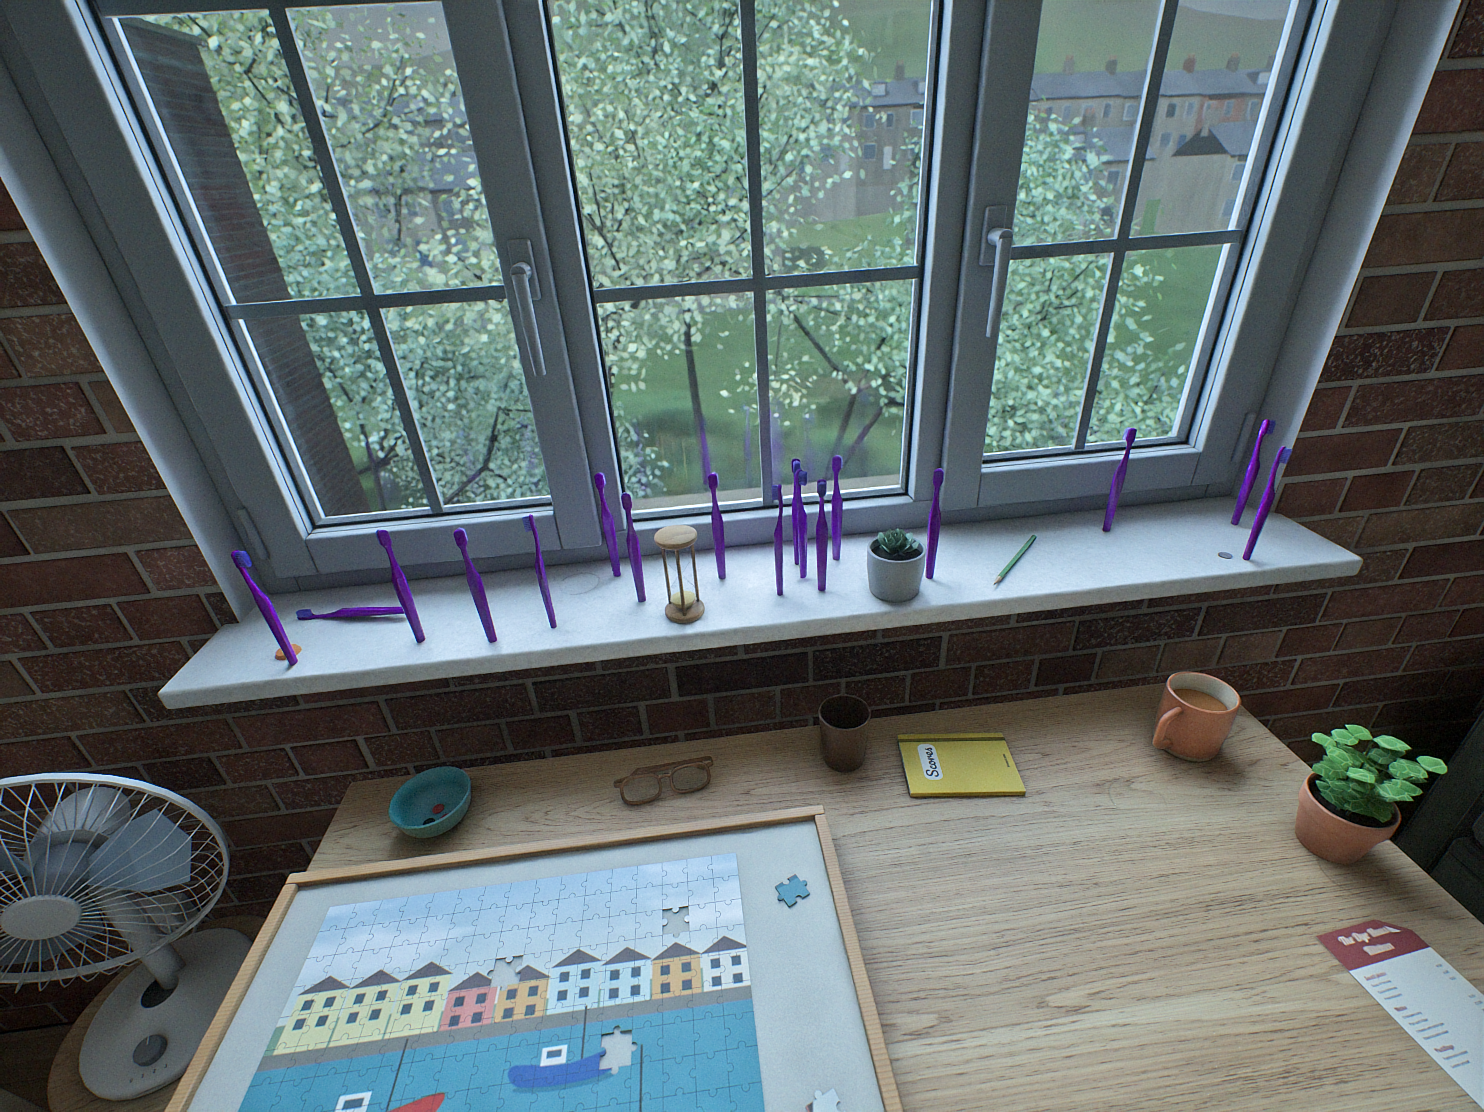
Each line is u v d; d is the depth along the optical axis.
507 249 0.823
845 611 0.917
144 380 0.850
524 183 0.790
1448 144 0.833
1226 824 0.813
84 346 0.778
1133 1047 0.618
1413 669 1.310
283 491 0.946
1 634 0.947
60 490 0.857
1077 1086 0.594
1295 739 1.384
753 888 0.725
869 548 0.924
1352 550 1.149
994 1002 0.657
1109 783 0.876
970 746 0.934
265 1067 0.600
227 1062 0.607
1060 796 0.862
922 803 0.865
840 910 0.689
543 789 0.921
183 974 0.975
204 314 0.825
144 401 0.847
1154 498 1.133
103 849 0.844
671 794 0.901
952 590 0.947
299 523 0.976
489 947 0.683
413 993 0.648
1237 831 0.804
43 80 0.698
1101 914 0.726
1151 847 0.792
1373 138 0.864
